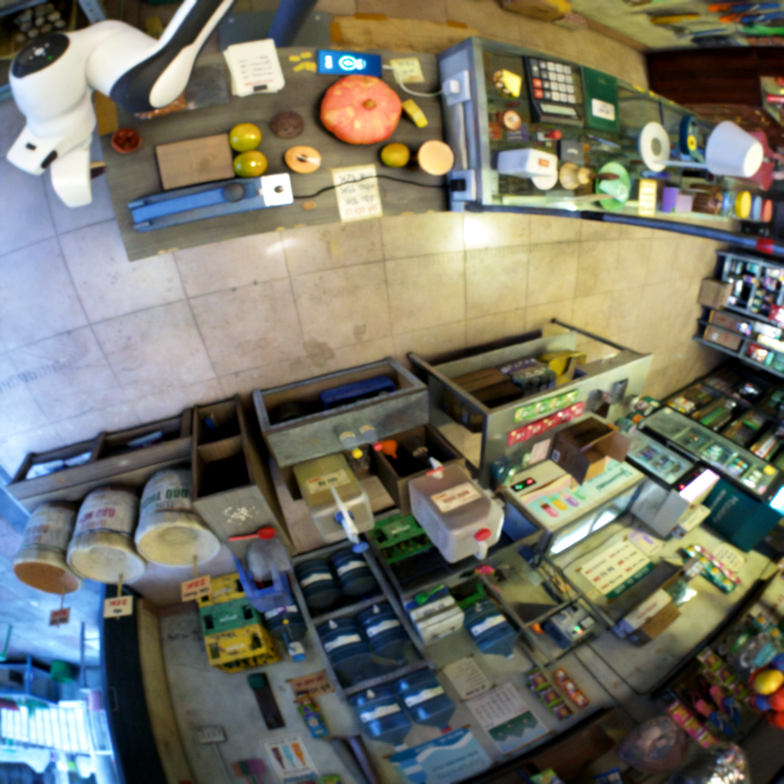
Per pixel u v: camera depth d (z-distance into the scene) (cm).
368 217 85.9
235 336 159.8
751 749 58.6
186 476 137.3
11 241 94.6
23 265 101.9
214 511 113.8
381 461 159.5
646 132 84.2
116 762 72.4
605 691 155.8
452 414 198.0
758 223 324.9
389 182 83.1
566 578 215.3
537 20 123.9
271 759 126.5
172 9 71.0
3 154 74.3
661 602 186.2
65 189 34.2
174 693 162.2
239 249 141.4
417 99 73.4
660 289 282.0
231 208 67.5
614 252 234.2
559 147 77.7
